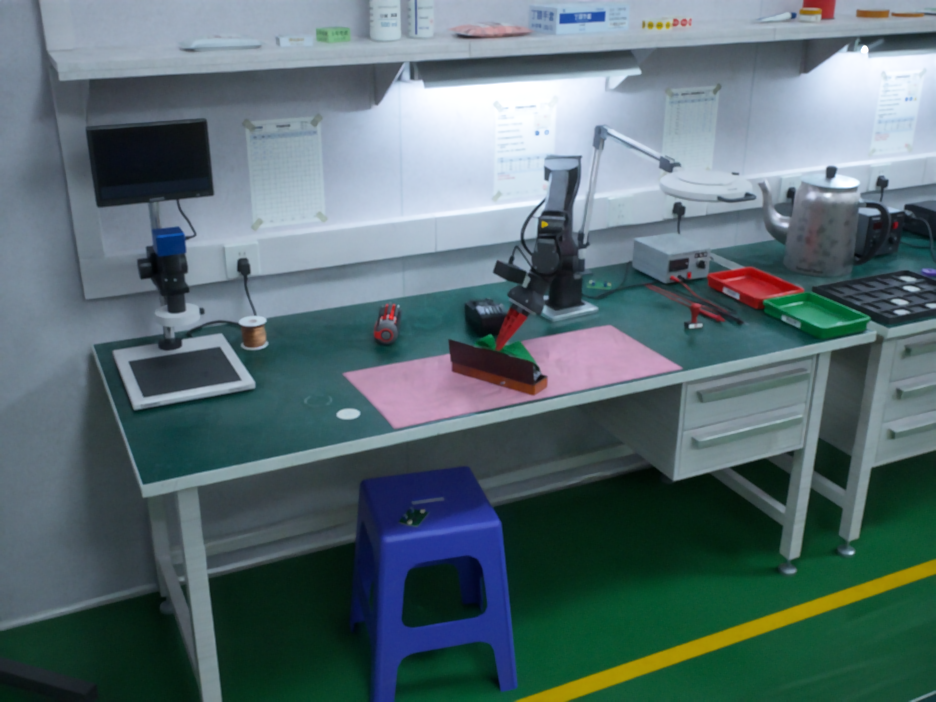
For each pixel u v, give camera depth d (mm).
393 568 2256
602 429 3309
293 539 2949
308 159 2564
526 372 2185
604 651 2568
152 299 2521
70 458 2576
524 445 3193
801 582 2839
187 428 2063
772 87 3111
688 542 3021
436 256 2820
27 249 2355
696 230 3183
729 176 2384
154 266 2286
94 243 2375
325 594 2785
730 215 3220
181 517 1986
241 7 2367
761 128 3149
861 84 3260
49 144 2295
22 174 2293
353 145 2603
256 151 2500
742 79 3053
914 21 2932
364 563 2593
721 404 2518
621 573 2877
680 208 3027
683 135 3031
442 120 2684
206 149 2219
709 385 2478
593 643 2597
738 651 2569
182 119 2400
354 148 2607
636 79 2894
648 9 2831
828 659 2542
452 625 2341
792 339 2509
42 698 2412
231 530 2850
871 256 2937
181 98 2382
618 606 2738
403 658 2543
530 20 2610
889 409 2804
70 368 2495
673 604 2746
